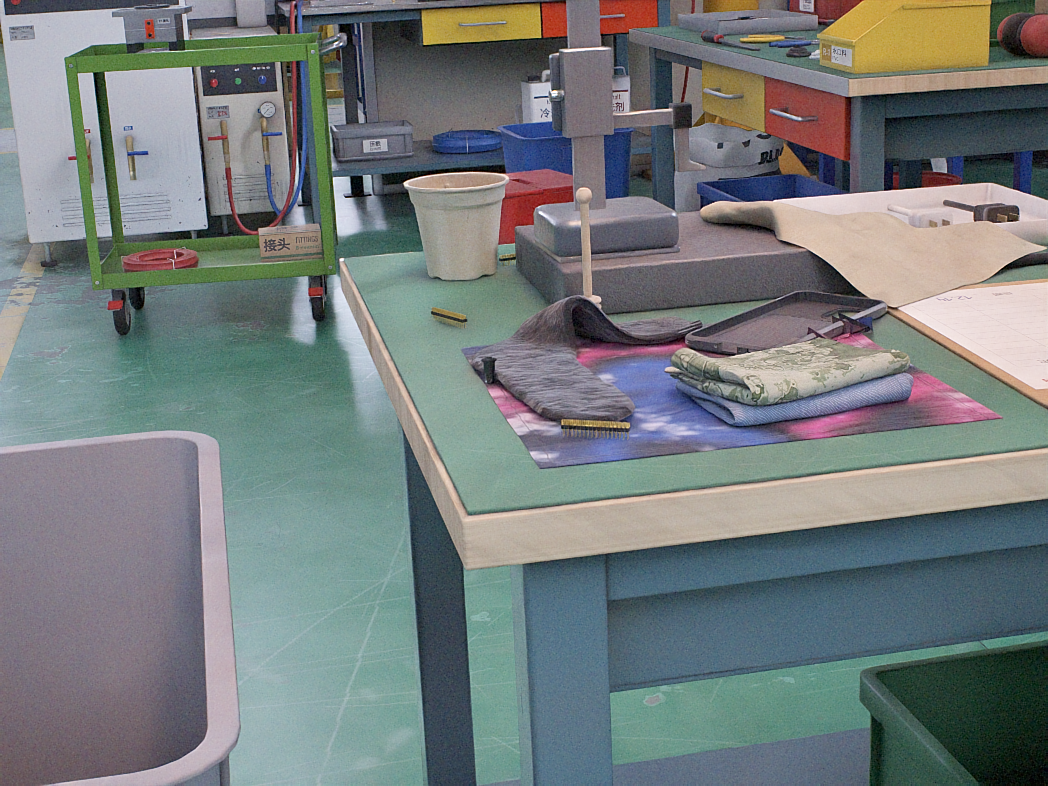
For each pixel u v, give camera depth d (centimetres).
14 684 158.1
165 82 539.1
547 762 97.1
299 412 373.9
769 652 105.1
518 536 88.3
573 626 95.0
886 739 153.4
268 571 283.0
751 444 96.1
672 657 103.7
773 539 96.7
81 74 532.9
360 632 257.1
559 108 130.4
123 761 162.0
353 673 243.2
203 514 134.7
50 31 527.2
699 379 102.9
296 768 216.6
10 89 529.7
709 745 217.5
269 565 285.6
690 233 138.4
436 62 652.5
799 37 367.2
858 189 299.6
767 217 136.1
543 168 440.6
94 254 439.7
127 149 536.8
